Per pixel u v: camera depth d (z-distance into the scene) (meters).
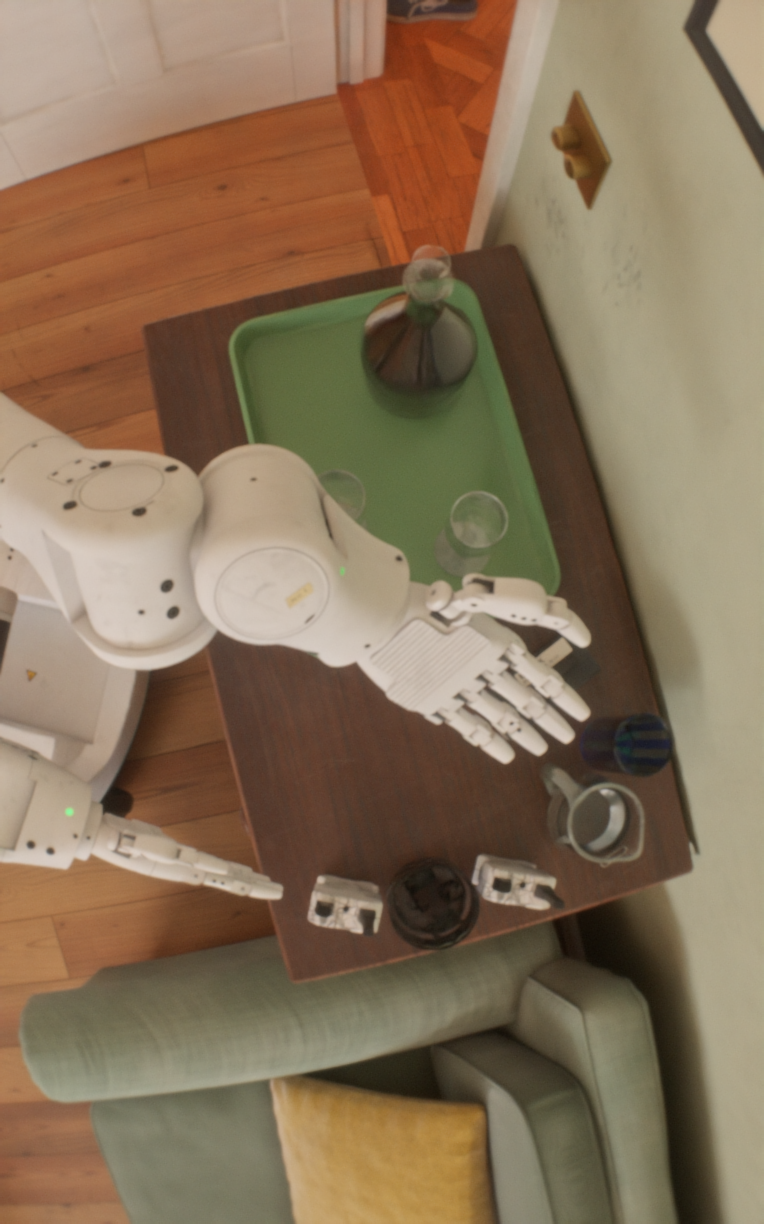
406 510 0.990
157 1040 1.196
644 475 0.877
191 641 0.506
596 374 0.938
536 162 0.920
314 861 0.927
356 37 1.961
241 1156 1.309
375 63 2.095
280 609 0.487
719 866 0.878
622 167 0.714
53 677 1.581
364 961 0.908
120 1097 1.229
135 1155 1.301
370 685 0.960
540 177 0.924
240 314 1.031
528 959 1.221
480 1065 1.152
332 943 0.911
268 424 1.006
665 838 0.931
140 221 2.070
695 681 0.861
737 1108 0.896
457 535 0.986
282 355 1.020
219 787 1.845
